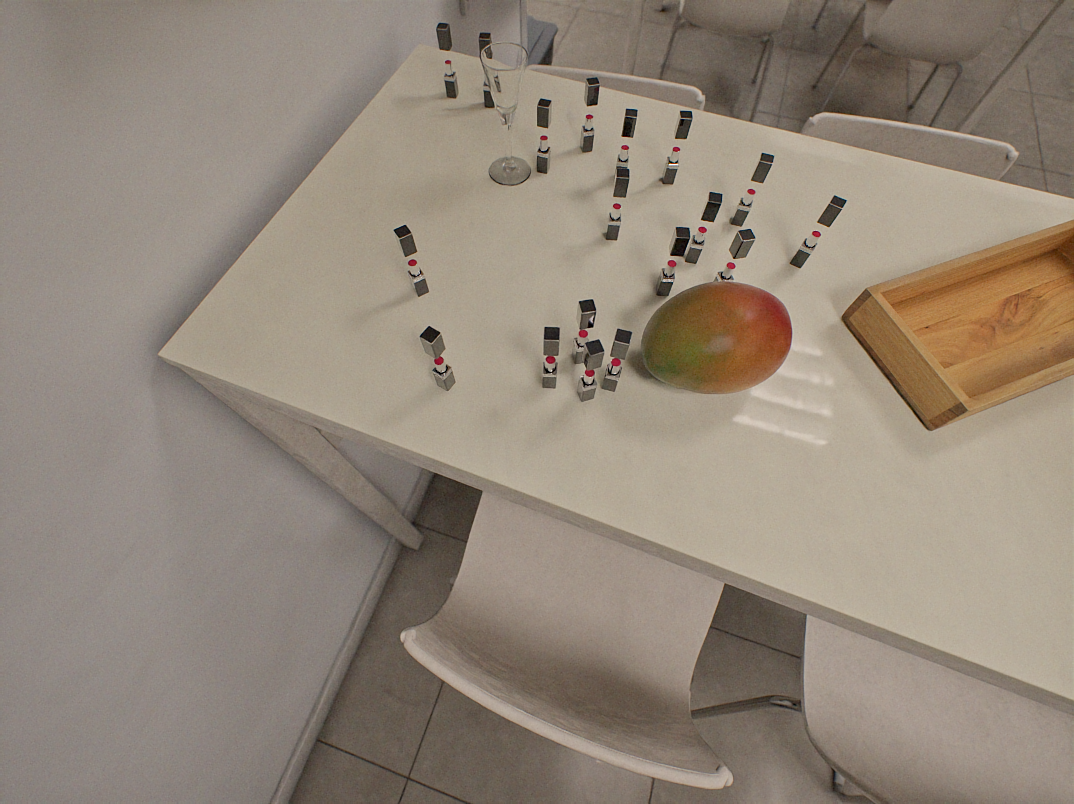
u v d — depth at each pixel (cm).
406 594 147.4
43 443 46.8
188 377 60.4
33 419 45.4
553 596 82.7
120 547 58.1
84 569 54.6
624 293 57.5
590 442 49.4
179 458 62.6
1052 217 63.2
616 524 45.9
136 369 53.6
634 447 49.2
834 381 52.6
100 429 51.7
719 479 47.8
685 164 67.1
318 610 113.3
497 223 62.2
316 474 90.2
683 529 45.7
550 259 59.7
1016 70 200.3
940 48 187.8
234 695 90.3
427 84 74.4
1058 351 53.1
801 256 57.9
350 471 94.1
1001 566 44.4
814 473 48.1
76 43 40.4
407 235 49.2
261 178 62.3
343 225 61.9
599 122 70.8
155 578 64.6
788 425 50.3
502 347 54.2
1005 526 46.0
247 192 60.8
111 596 58.9
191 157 52.6
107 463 53.5
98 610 57.8
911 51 192.5
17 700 51.6
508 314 56.1
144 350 53.8
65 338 46.0
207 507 69.9
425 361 53.4
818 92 253.6
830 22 281.6
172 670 72.7
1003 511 46.6
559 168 66.6
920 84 257.0
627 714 66.3
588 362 44.2
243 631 87.1
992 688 75.6
